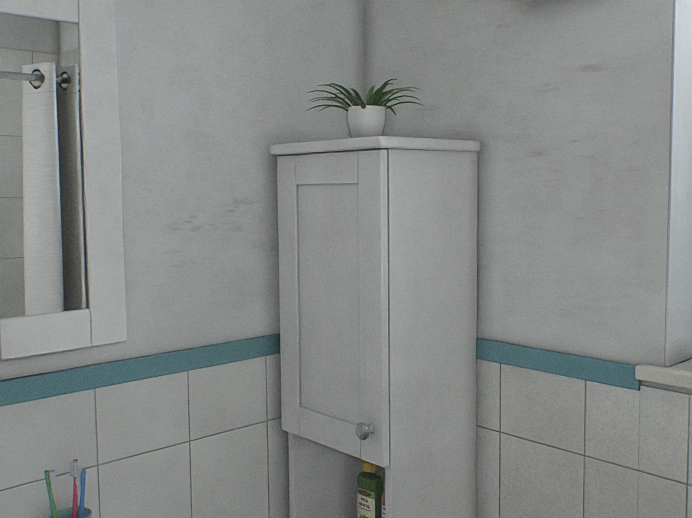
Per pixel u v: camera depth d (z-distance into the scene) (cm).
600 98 141.9
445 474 161.4
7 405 134.1
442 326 158.1
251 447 170.2
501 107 158.5
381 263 145.5
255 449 171.0
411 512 154.8
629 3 136.6
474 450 167.7
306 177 160.5
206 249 160.5
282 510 177.2
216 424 163.7
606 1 139.8
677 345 138.2
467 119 165.3
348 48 184.1
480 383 166.2
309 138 177.5
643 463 139.4
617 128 139.8
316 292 161.4
